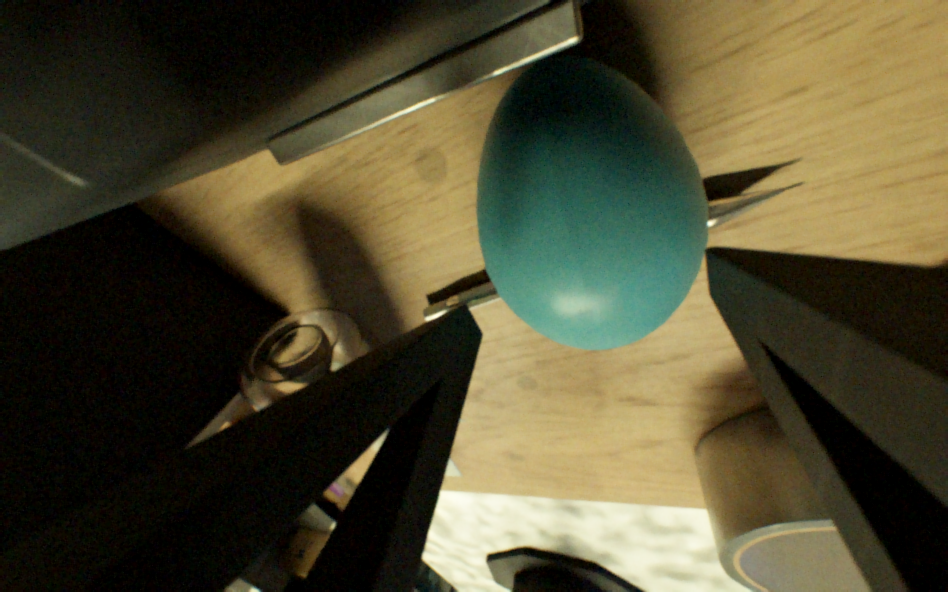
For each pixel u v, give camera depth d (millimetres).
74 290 155
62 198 53
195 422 158
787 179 105
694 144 106
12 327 137
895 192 101
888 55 85
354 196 150
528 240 79
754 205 105
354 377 54
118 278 167
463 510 419
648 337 153
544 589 429
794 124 97
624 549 368
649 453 200
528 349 176
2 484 117
